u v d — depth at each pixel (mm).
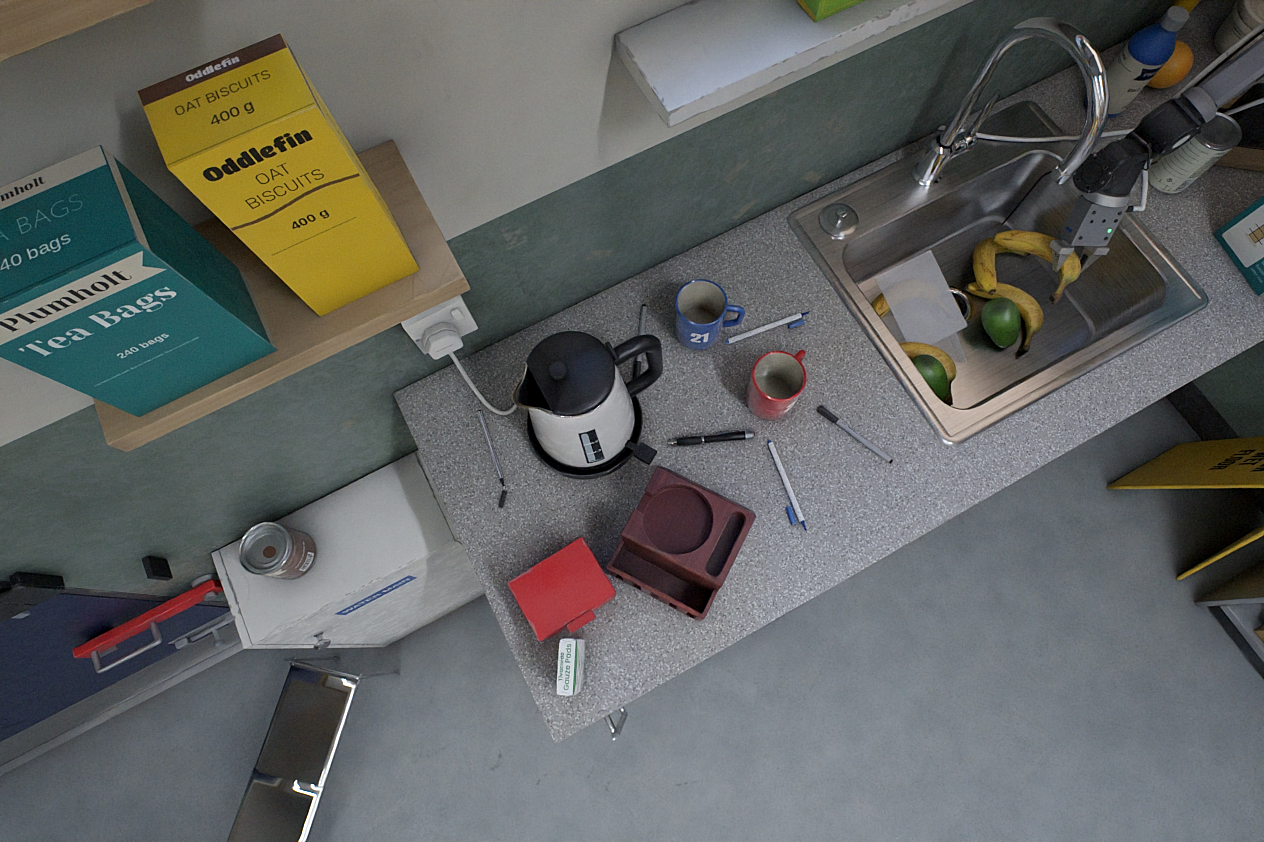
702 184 1008
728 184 1043
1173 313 1108
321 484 1256
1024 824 1703
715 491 1036
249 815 1521
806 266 1147
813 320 1117
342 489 1304
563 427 882
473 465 1054
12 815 1745
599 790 1741
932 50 994
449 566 1428
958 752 1753
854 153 1151
